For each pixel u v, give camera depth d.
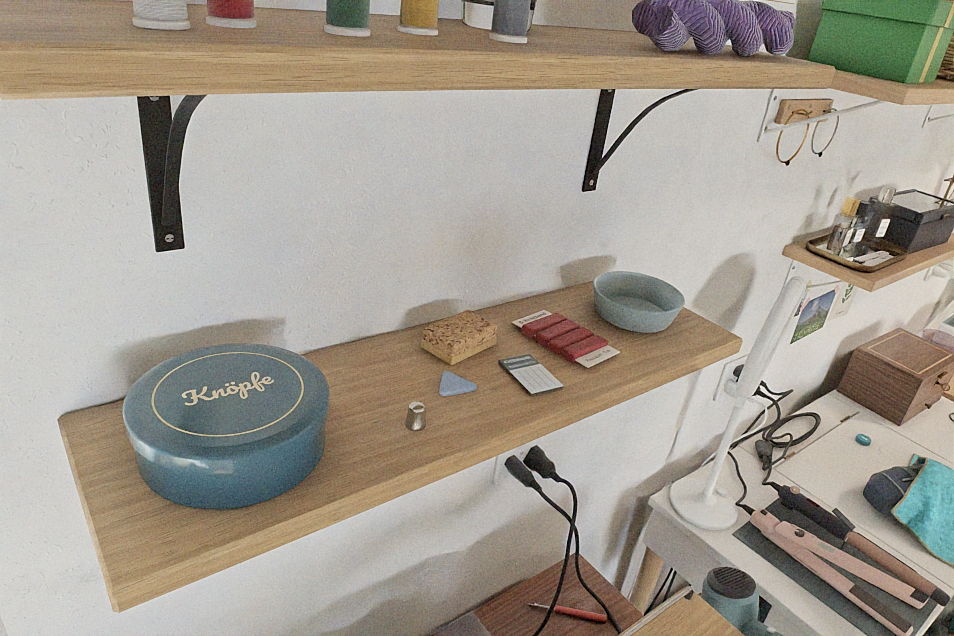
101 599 0.626
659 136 0.831
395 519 0.851
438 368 0.645
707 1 0.543
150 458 0.435
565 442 1.026
